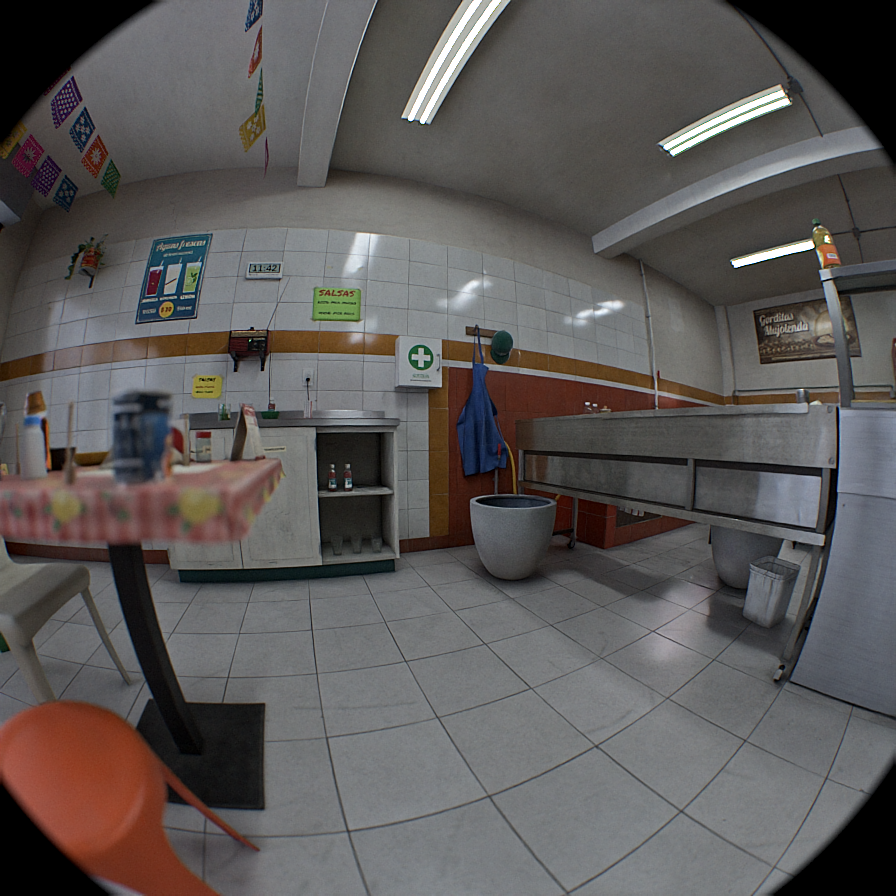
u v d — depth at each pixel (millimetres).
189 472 486
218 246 1841
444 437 2554
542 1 543
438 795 568
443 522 2589
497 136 1766
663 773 513
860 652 388
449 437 2568
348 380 2278
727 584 1469
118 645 889
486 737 771
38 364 1320
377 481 2386
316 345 2180
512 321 2713
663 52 653
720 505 1030
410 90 1324
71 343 1449
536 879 308
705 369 3951
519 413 2777
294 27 659
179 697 565
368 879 317
